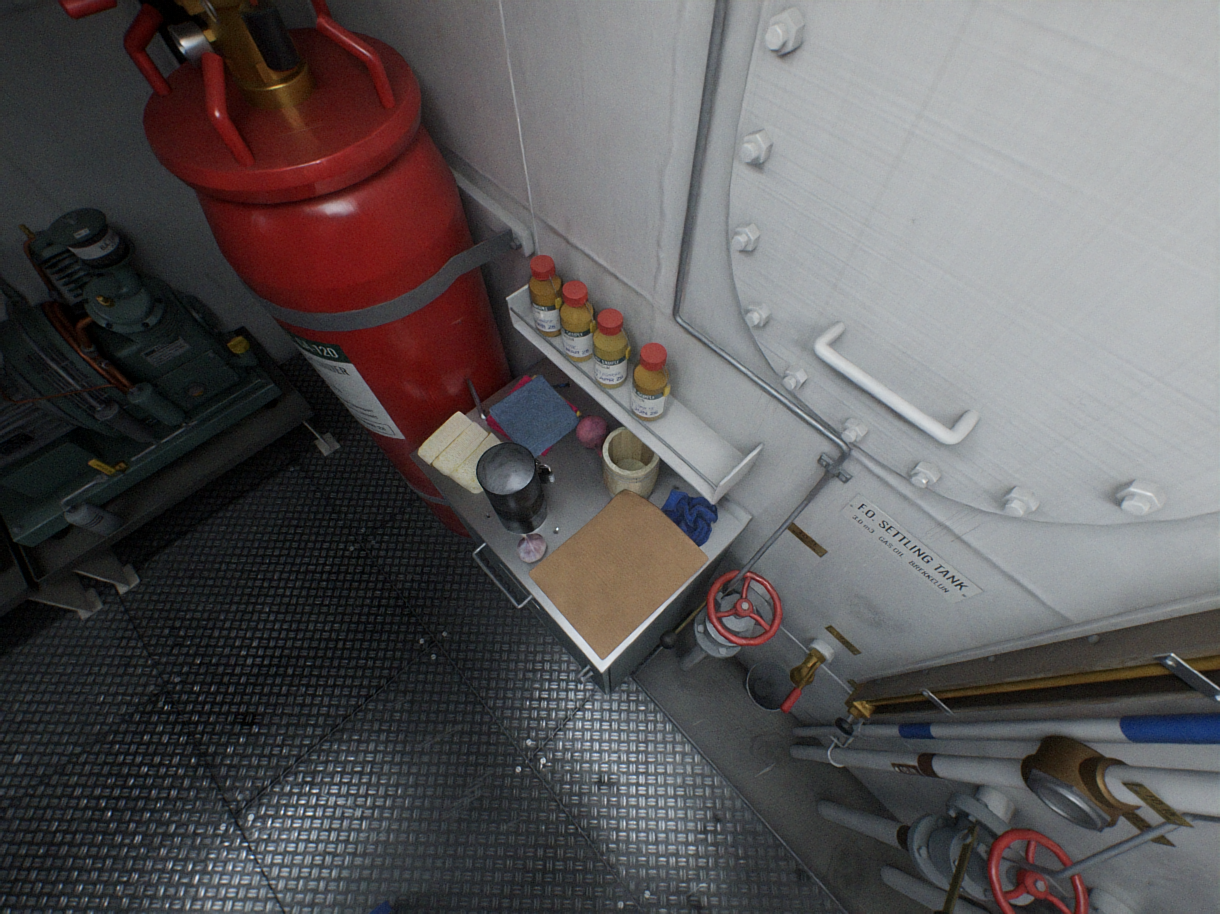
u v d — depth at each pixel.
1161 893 0.803
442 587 1.878
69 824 1.548
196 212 1.751
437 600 1.857
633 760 1.633
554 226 0.890
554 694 1.719
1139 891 0.844
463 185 1.014
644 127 0.606
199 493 2.041
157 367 1.577
